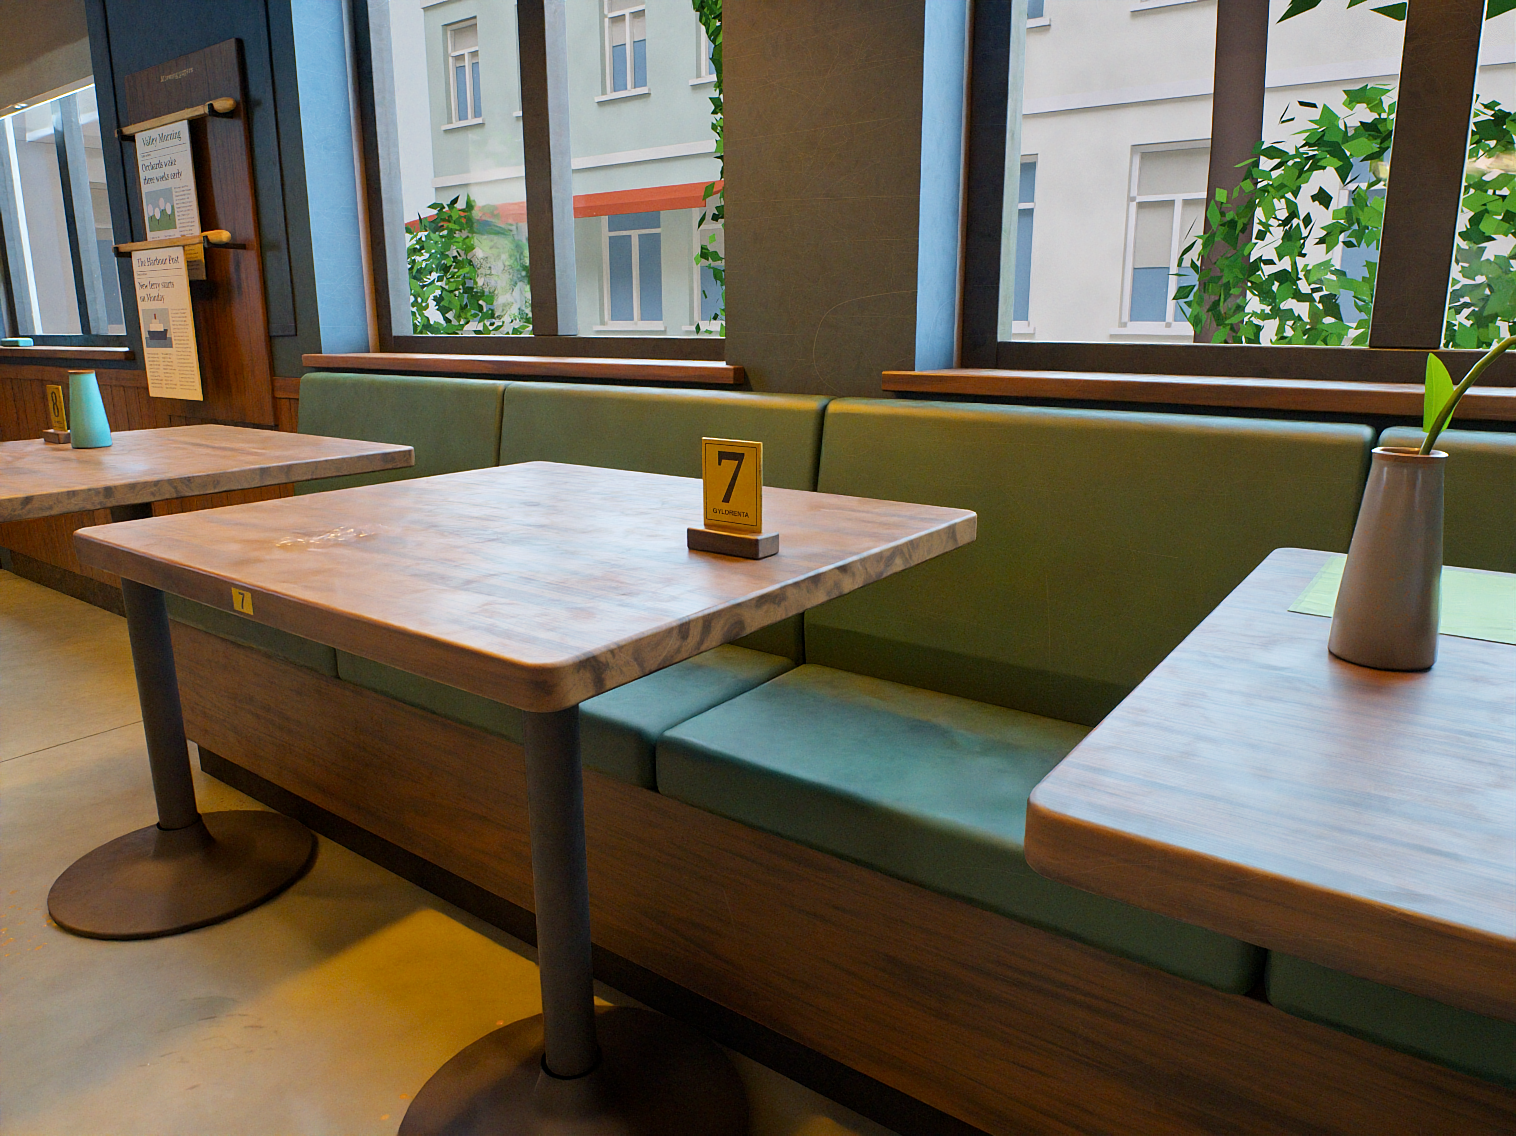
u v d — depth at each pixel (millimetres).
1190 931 872
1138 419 1199
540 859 1090
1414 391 1079
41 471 1377
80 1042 1332
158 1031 1357
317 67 2222
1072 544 1242
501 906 1588
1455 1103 789
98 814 1965
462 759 1502
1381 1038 796
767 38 1491
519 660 602
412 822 1619
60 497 1222
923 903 1059
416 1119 1191
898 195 1418
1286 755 467
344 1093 1252
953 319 1533
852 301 1493
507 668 605
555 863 1087
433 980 1475
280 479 1452
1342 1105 842
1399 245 1207
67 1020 1375
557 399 1758
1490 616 685
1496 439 997
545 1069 1209
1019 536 1281
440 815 1567
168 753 1682
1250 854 380
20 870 1757
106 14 2641
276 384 2460
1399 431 1048
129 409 2984
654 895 1307
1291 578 793
